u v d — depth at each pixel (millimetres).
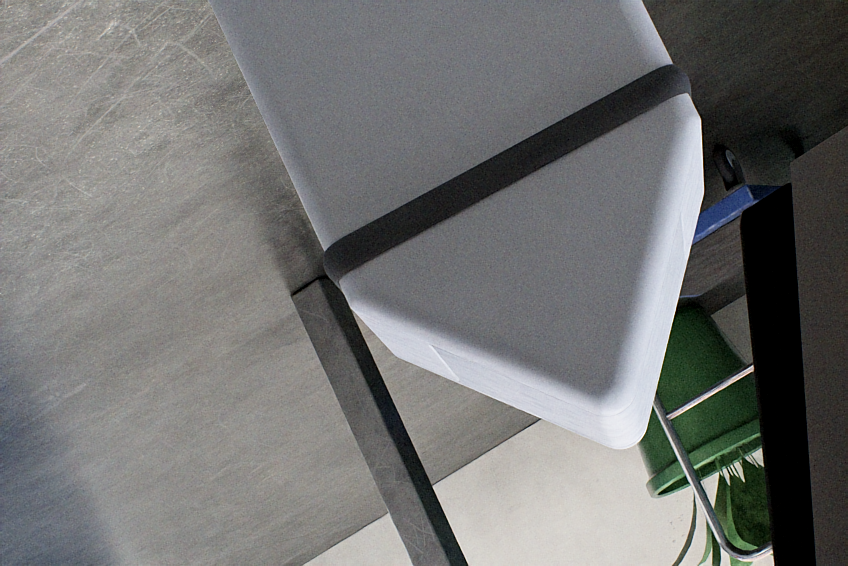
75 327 4424
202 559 7500
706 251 5801
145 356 4863
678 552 8010
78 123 3463
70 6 3066
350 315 4982
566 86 2225
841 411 52
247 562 7998
